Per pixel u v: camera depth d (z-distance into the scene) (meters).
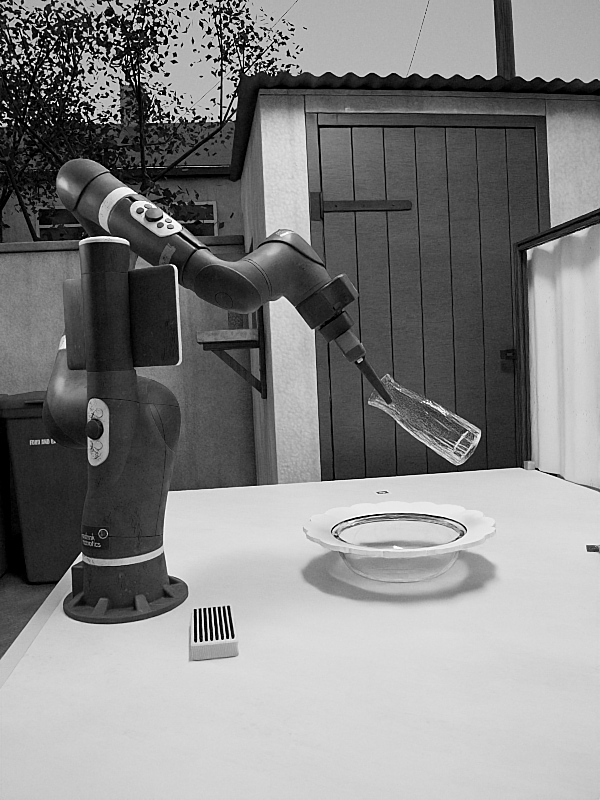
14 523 3.836
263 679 0.785
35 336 3.792
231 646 0.849
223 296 1.038
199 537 1.452
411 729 0.661
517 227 2.348
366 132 2.263
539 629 0.884
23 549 3.300
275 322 2.260
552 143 2.345
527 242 1.990
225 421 3.954
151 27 7.330
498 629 0.893
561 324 1.882
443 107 2.289
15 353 3.783
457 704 0.705
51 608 1.055
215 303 1.062
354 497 1.795
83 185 1.125
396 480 2.008
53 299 3.792
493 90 2.304
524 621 0.914
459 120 2.299
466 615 0.948
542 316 1.993
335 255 2.274
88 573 1.023
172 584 1.111
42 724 0.696
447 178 2.312
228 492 1.943
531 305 2.081
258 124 2.319
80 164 1.148
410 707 0.704
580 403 1.799
